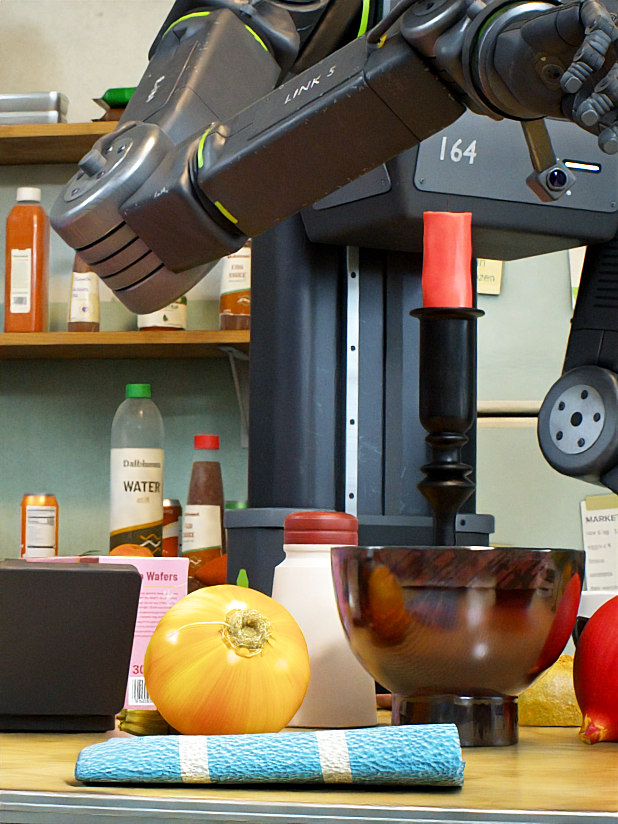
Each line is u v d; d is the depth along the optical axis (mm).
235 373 3182
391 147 1226
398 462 1826
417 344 1841
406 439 1833
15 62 3418
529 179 1182
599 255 1805
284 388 1803
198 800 751
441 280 1377
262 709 944
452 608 970
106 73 3377
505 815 722
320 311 1804
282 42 1556
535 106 1091
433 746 772
